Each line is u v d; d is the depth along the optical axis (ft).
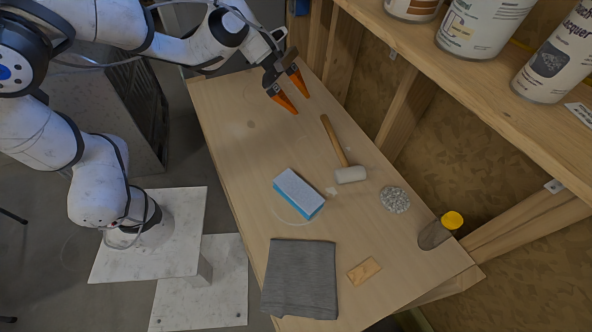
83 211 1.814
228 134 3.206
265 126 3.299
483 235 2.229
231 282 4.924
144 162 5.807
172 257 2.835
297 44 4.607
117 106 4.534
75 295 4.778
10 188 6.040
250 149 3.075
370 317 2.091
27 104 1.485
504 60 1.463
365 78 3.666
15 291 4.794
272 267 2.242
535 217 1.812
